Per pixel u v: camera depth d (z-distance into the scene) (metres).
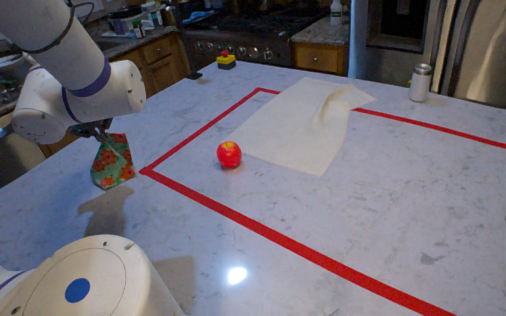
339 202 0.736
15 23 0.324
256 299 0.570
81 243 0.339
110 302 0.276
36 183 0.950
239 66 1.526
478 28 1.056
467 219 0.643
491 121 0.918
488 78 1.128
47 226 0.786
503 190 0.691
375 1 1.275
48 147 1.856
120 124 1.191
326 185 0.787
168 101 1.303
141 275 0.298
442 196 0.707
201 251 0.671
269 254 0.644
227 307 0.564
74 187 0.908
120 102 0.525
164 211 0.783
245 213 0.744
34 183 0.952
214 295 0.586
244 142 0.985
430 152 0.838
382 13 1.356
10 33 0.337
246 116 1.121
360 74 1.469
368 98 1.112
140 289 0.286
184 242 0.697
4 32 0.338
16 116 0.487
